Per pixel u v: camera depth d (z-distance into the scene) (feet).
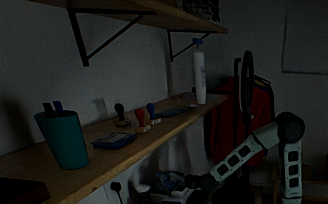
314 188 9.822
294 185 3.689
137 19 2.297
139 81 3.575
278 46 7.439
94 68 2.723
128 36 3.227
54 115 1.566
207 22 3.371
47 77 2.203
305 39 7.173
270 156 9.365
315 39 7.139
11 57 1.902
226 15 7.214
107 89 2.955
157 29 3.896
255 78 6.997
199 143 6.500
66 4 2.054
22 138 2.048
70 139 1.619
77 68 2.505
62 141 1.597
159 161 4.436
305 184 9.784
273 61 7.669
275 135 3.184
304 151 9.069
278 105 8.341
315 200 9.111
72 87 2.471
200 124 6.413
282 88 8.043
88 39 2.600
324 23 6.921
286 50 7.386
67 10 2.318
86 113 2.682
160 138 2.428
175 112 3.320
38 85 2.132
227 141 6.600
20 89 1.991
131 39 3.294
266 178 9.891
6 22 1.843
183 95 4.488
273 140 3.215
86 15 2.543
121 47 3.118
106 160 1.894
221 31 4.083
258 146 3.208
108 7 2.108
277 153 9.260
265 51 7.557
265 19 7.132
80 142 1.686
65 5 2.109
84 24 2.530
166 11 2.270
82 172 1.698
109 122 2.850
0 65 1.835
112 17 2.807
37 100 2.137
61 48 2.307
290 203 3.794
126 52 3.223
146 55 3.677
